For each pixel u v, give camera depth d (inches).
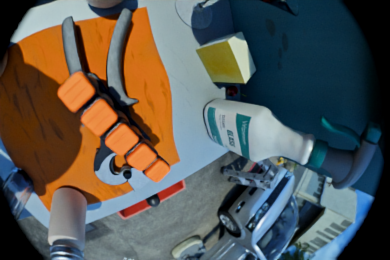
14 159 2.95
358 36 2.25
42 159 4.14
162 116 7.70
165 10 5.85
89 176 5.94
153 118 7.42
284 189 78.92
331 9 2.79
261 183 72.68
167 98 7.57
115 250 49.16
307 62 5.71
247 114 6.52
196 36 7.46
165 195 22.19
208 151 10.93
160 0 5.45
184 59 7.51
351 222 130.17
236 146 7.90
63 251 2.08
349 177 2.78
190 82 8.21
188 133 9.21
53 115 4.27
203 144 10.36
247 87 10.43
